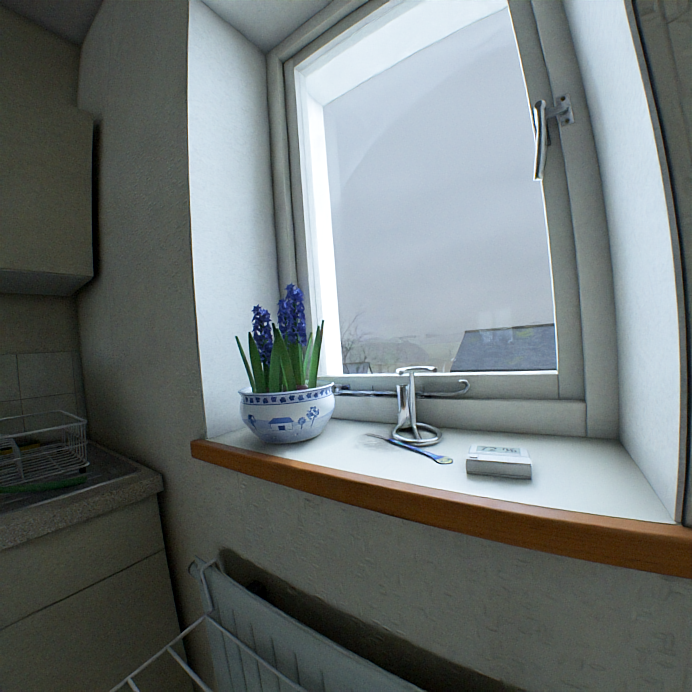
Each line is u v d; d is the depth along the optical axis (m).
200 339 0.525
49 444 0.895
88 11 0.832
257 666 0.411
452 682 0.289
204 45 0.532
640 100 0.185
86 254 0.773
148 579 0.610
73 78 0.940
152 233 0.604
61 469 0.622
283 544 0.429
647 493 0.227
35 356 0.877
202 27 0.526
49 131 0.689
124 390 0.750
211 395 0.538
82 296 0.936
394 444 0.429
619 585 0.205
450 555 0.286
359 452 0.410
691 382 0.178
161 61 0.564
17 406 0.833
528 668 0.245
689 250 0.172
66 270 0.735
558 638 0.230
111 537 0.561
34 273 0.694
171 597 0.646
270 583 0.456
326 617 0.391
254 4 0.543
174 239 0.550
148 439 0.681
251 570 0.483
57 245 0.718
